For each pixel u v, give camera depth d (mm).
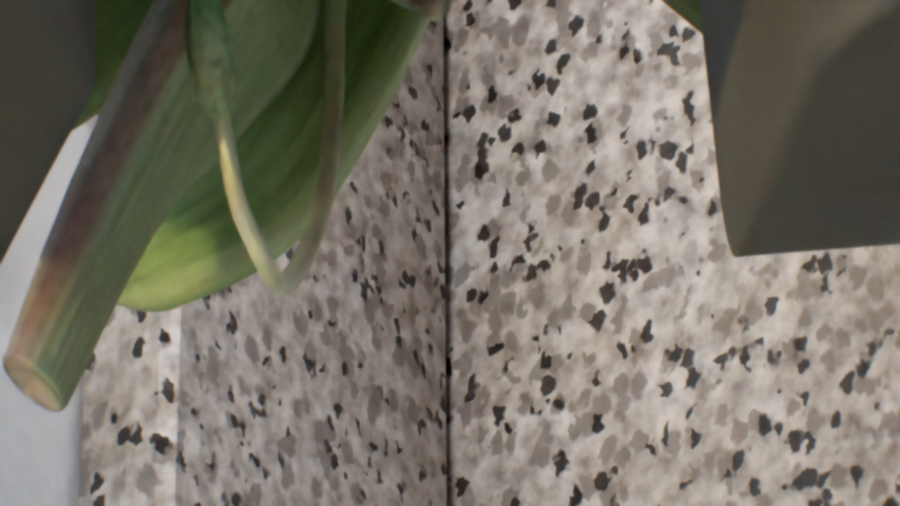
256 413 358
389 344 391
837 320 363
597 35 408
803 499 358
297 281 104
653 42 400
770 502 361
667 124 393
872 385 356
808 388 363
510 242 406
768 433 365
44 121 90
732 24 109
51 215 360
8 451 341
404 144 407
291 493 361
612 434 382
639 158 395
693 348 377
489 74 420
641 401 380
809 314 366
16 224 100
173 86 116
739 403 369
